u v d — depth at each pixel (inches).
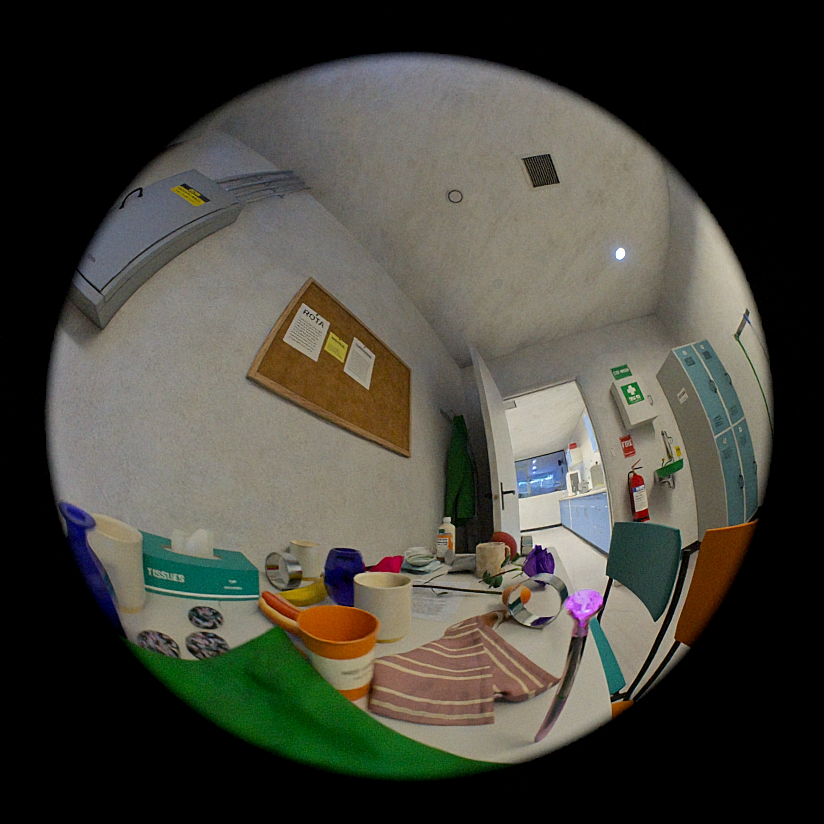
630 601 15.75
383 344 41.13
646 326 44.64
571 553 77.06
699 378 17.47
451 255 49.12
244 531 12.84
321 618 4.68
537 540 142.81
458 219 37.97
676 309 25.44
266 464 17.22
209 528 10.02
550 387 71.26
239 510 13.21
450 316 71.50
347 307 34.68
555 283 50.57
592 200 19.00
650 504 30.44
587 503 84.26
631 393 43.11
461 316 71.10
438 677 3.08
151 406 7.58
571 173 14.75
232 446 14.42
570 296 53.34
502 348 84.48
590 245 32.74
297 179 22.90
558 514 194.79
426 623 8.18
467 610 9.47
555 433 176.39
